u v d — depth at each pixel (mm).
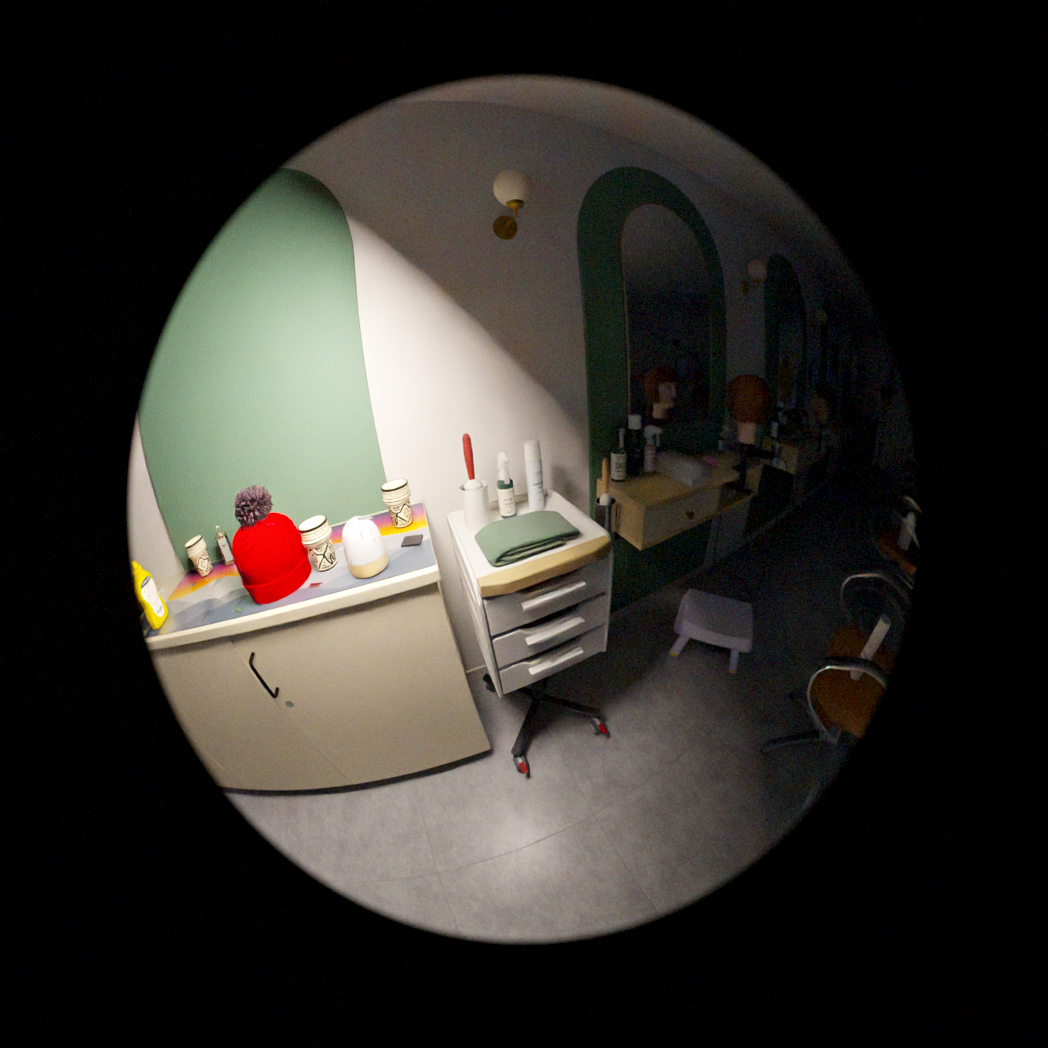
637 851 638
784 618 1383
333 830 676
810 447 1571
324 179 509
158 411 490
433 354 882
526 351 991
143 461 503
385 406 879
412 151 578
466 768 1001
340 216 584
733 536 1975
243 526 513
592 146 747
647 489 1123
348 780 806
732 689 1122
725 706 1059
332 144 449
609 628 1619
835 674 603
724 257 1154
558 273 927
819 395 1502
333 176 517
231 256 462
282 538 570
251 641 529
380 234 673
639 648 1464
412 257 742
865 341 2745
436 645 740
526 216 809
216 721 521
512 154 690
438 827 774
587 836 726
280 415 729
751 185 828
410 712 789
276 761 656
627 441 1259
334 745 726
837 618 1223
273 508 802
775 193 789
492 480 1106
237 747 576
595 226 881
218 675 502
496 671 770
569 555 724
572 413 1139
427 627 712
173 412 529
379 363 826
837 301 1937
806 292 1575
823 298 1745
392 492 782
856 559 1585
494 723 1188
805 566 1709
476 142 631
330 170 501
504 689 812
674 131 628
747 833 545
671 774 870
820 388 1479
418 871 606
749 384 995
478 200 734
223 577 647
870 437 2562
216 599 553
